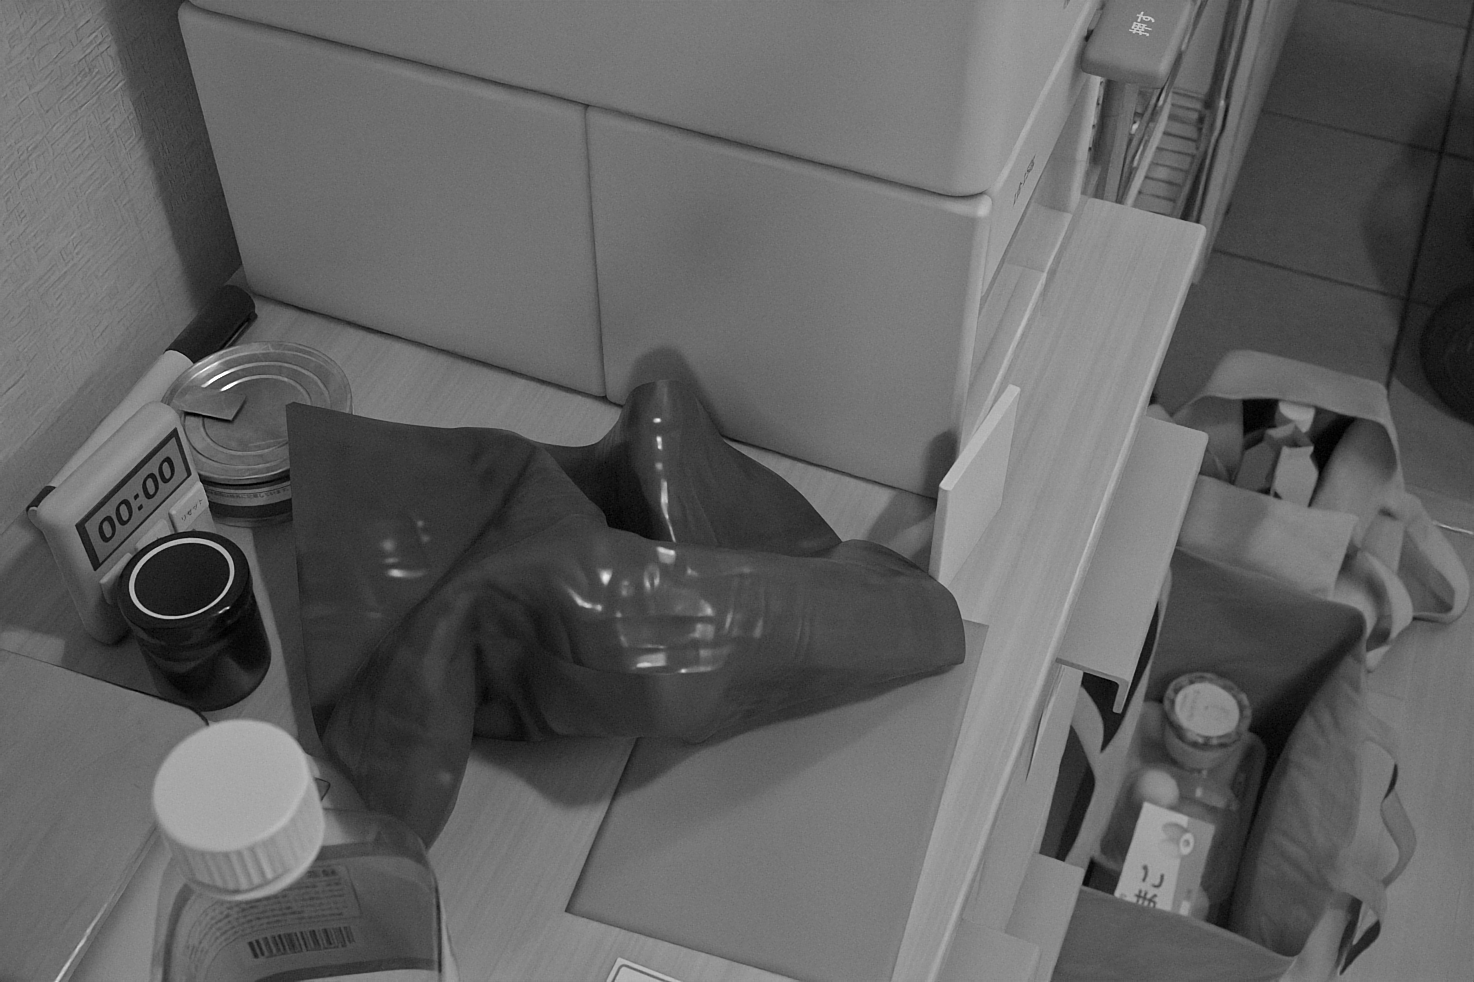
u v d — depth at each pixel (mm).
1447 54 2397
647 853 609
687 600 571
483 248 714
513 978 578
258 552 699
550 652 583
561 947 586
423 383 762
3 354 709
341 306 777
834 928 589
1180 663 1622
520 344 747
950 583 687
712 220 654
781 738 640
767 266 659
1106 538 777
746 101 609
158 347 808
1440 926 1533
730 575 583
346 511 670
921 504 714
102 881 569
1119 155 915
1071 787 1630
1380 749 1655
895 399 682
